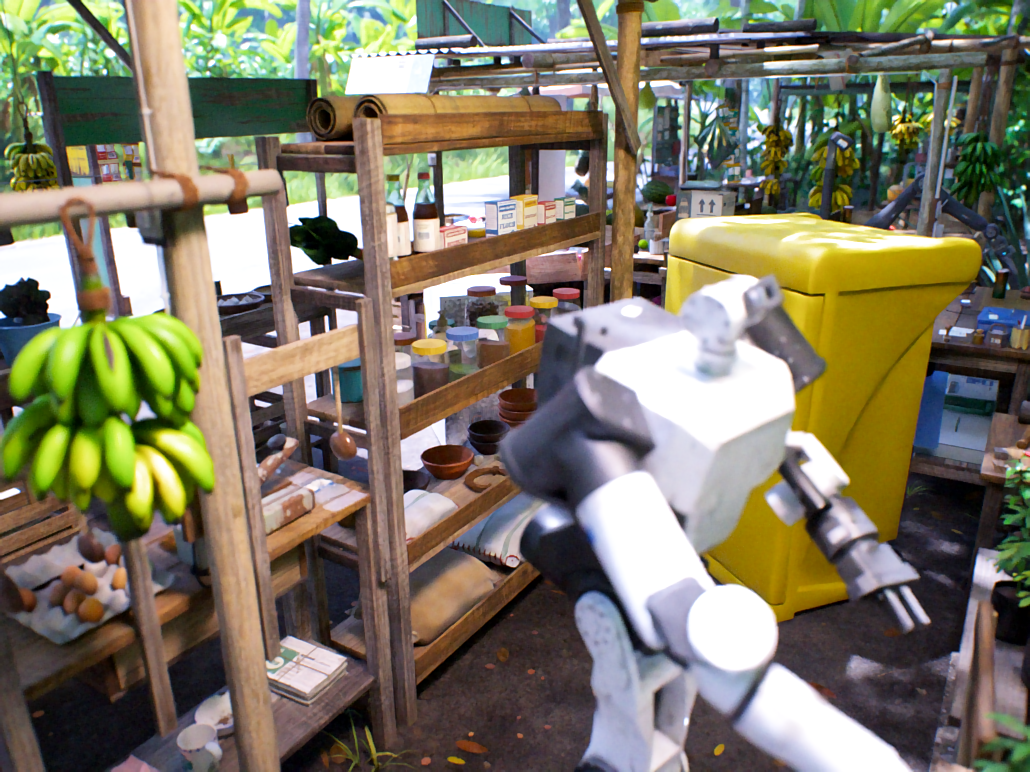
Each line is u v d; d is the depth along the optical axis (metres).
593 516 0.860
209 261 1.366
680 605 0.789
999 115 5.324
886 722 2.353
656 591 0.804
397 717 2.374
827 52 5.182
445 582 2.567
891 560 1.206
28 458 1.073
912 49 5.493
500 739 2.309
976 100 6.682
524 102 2.525
